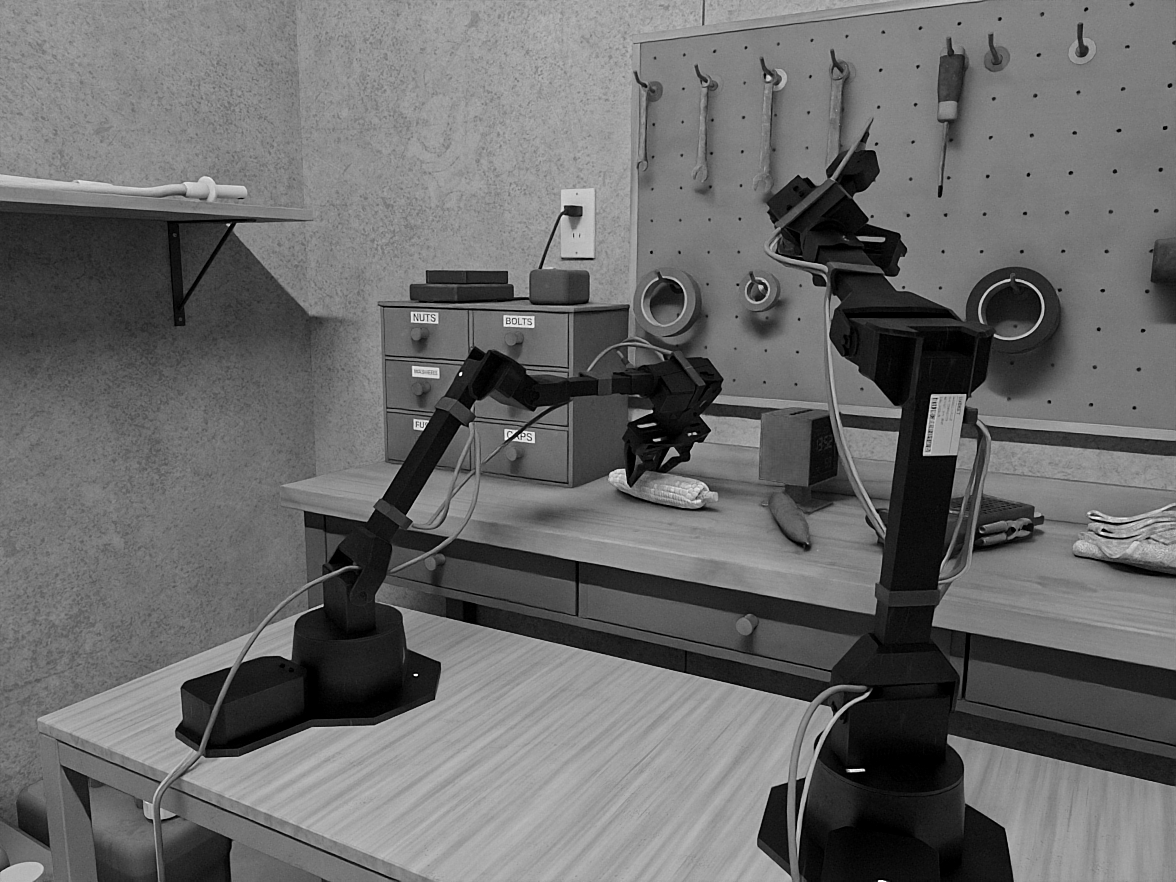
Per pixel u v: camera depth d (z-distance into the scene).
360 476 1.610
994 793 0.903
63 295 1.586
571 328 1.489
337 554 1.138
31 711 1.607
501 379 1.114
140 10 1.655
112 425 1.685
